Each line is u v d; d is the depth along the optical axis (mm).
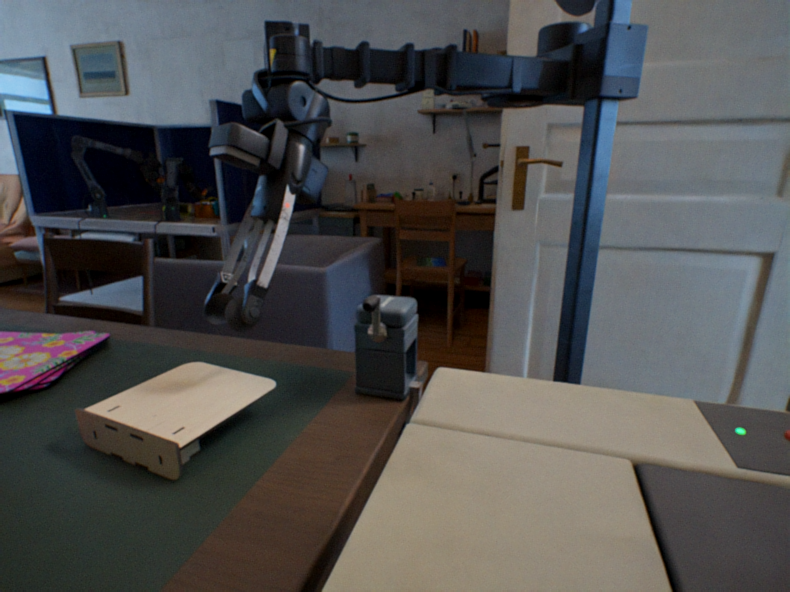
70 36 4137
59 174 2846
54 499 393
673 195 1345
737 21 1189
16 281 4234
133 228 2424
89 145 2482
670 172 1325
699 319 1408
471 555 187
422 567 182
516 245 1505
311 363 668
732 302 1369
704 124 1277
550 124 1384
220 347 726
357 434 491
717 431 275
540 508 213
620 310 1469
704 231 1337
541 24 1315
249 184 2412
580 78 687
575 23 716
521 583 175
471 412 296
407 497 220
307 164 543
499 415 293
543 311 1544
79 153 2459
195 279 1521
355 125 3596
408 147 3522
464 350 2667
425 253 3713
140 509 382
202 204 2531
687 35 1228
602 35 649
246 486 410
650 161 1332
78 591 308
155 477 422
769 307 1341
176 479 419
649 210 1364
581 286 773
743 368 1412
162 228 2363
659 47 1254
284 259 2047
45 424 508
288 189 524
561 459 249
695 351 1436
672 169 1321
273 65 520
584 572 180
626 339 1488
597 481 232
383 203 3119
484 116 3303
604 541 194
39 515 375
